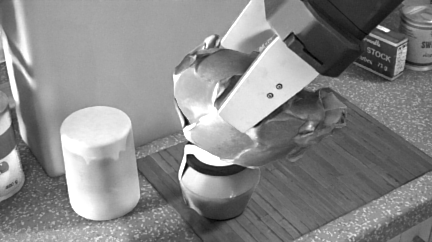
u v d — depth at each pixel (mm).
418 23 992
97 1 750
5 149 774
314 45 368
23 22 714
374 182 814
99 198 752
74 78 781
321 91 979
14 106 931
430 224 885
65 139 726
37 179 831
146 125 874
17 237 749
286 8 370
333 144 877
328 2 372
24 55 743
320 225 757
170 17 814
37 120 787
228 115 406
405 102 961
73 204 777
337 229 755
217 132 431
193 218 768
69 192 775
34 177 835
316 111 415
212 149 444
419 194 801
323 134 426
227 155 442
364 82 1005
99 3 752
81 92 796
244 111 405
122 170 746
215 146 439
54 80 768
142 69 828
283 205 784
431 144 880
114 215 769
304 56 368
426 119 926
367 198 791
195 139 447
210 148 444
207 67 443
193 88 442
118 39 789
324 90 982
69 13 738
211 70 440
